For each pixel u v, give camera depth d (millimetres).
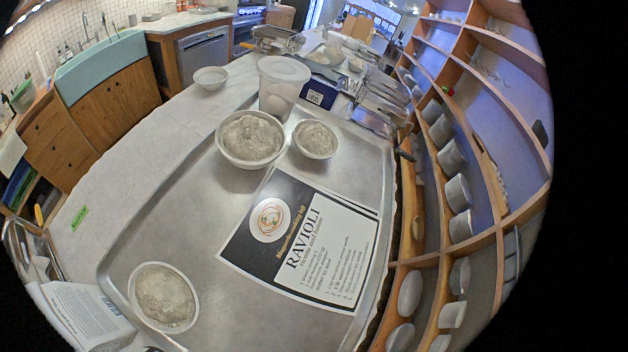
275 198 299
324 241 254
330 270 219
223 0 1452
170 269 160
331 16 5170
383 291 752
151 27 1032
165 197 261
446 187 733
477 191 535
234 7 1475
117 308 89
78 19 534
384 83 426
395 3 6231
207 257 213
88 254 136
